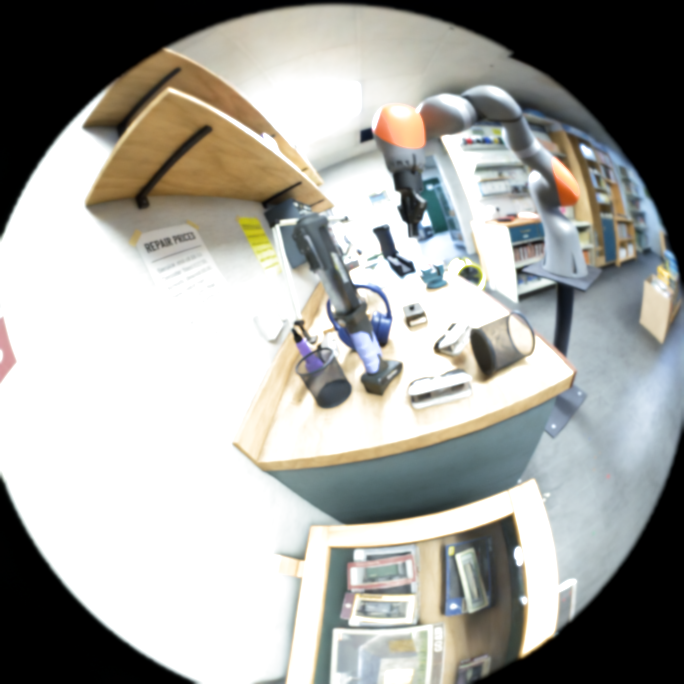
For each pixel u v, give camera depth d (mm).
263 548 329
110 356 204
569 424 701
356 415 417
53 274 98
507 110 168
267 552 331
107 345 201
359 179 2993
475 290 599
